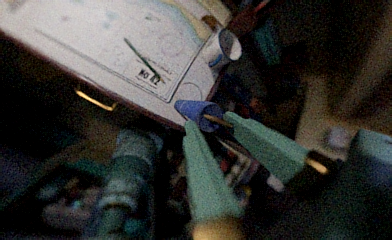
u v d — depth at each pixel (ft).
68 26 0.224
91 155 1.913
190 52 0.643
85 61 0.343
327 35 0.582
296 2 0.573
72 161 1.322
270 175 1.333
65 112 1.555
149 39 0.491
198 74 0.726
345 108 0.527
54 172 0.853
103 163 2.008
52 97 1.279
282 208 0.836
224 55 0.522
